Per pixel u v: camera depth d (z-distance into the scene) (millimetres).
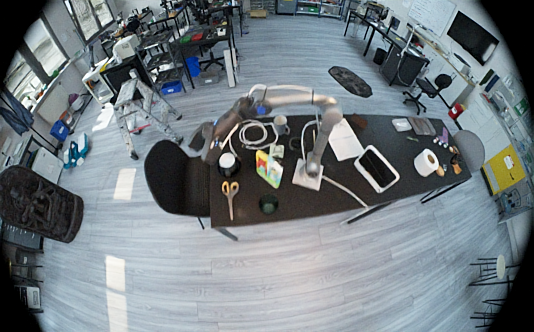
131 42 1615
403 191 891
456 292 1042
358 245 1435
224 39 1811
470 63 1722
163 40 1610
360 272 1320
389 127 1119
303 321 1152
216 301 1232
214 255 1415
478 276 1045
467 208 1507
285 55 2851
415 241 1403
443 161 993
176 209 970
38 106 1499
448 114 2385
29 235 1002
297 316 1175
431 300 1078
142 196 1647
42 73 1413
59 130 1920
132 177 1747
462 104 2263
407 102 2397
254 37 3261
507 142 1125
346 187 909
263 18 3980
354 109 2218
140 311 1119
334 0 3965
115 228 1471
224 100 2263
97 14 2331
